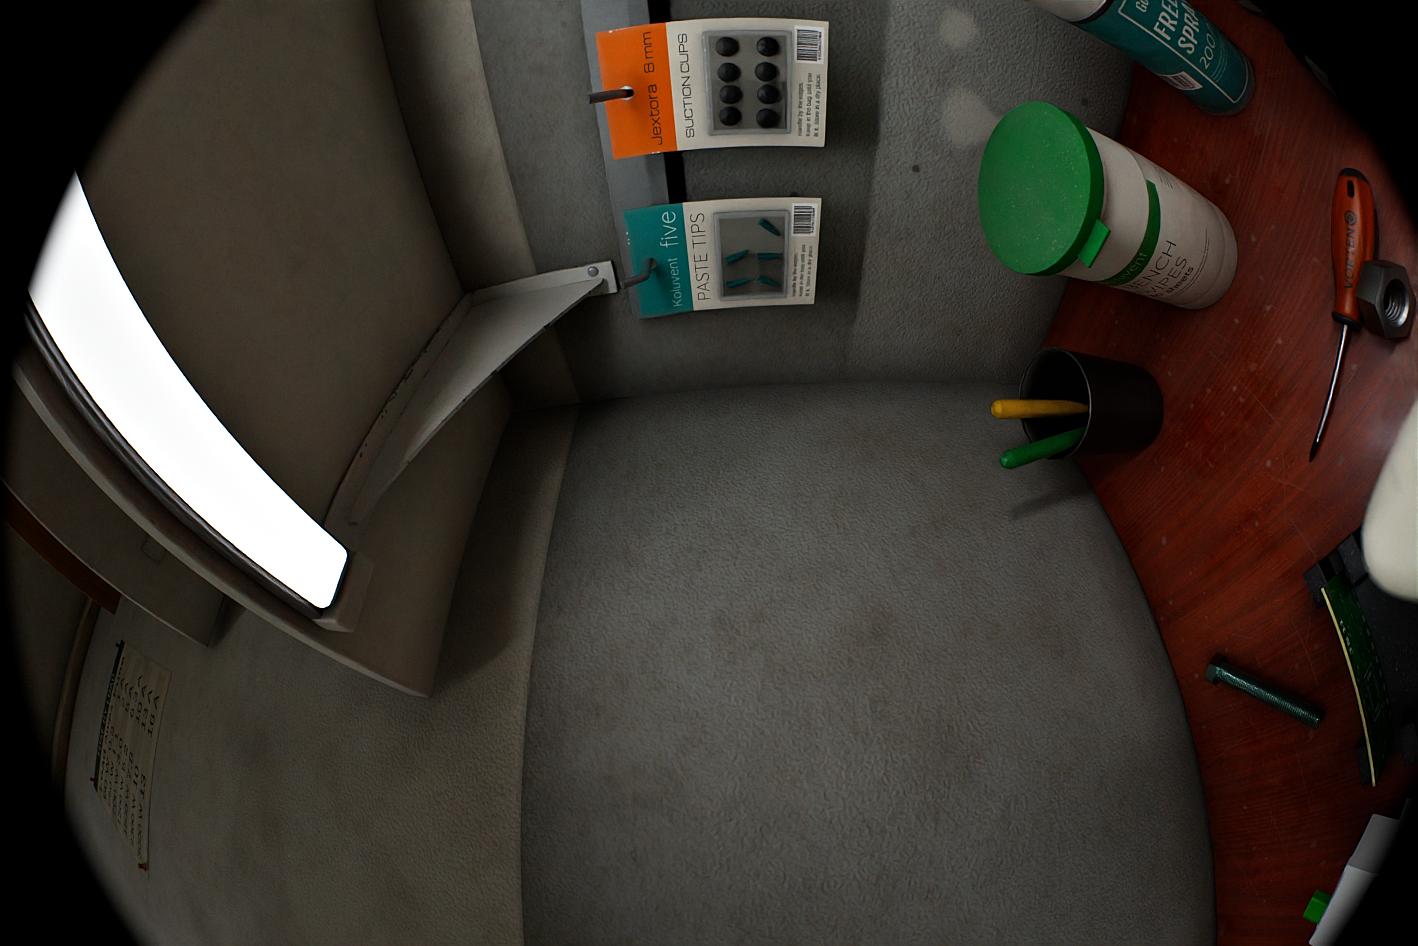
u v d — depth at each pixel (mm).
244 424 89
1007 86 146
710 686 213
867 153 199
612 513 280
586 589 248
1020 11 101
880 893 145
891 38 135
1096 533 253
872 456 301
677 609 239
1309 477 83
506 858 155
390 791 167
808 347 322
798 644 225
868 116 179
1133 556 229
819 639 226
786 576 249
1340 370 54
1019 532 258
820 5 123
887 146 194
